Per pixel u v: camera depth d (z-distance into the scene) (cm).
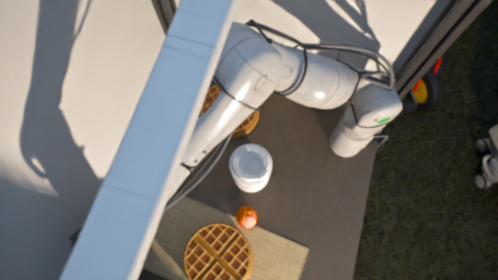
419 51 77.0
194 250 95.1
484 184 185.6
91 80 71.2
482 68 210.5
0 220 58.2
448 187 191.8
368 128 84.0
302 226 100.5
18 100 54.8
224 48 47.5
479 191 188.4
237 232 96.5
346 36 84.1
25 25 52.7
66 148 69.2
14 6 50.3
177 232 100.3
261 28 53.1
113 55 76.6
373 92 77.5
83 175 77.5
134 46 84.3
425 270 178.7
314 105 64.3
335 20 80.3
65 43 61.4
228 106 48.1
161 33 96.7
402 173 194.6
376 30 79.6
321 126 110.2
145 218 20.6
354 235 99.5
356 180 104.5
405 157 197.5
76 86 67.1
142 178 21.3
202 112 108.2
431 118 204.6
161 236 100.1
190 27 24.8
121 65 80.8
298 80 59.9
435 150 198.5
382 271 178.8
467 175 193.7
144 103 22.9
